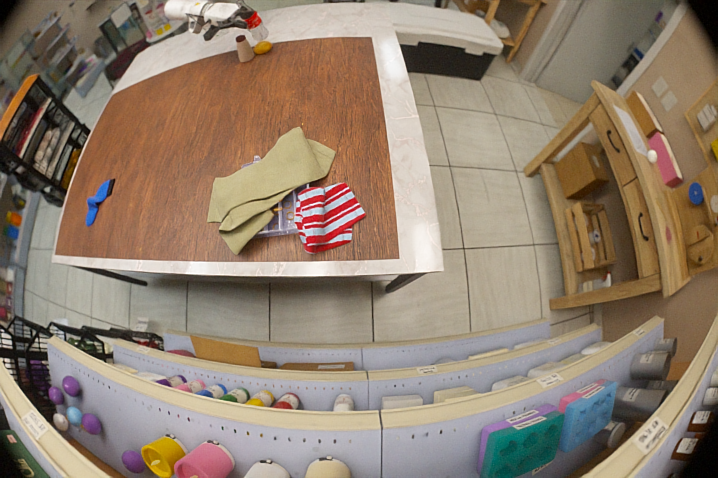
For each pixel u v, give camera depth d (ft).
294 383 2.204
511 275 4.193
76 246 1.896
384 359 3.388
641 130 2.007
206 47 2.841
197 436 1.056
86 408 0.963
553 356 2.213
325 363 3.306
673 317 1.614
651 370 0.826
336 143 2.209
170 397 1.157
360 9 3.074
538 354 2.237
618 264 3.291
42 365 0.947
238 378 2.194
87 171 2.214
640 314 2.493
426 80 5.607
